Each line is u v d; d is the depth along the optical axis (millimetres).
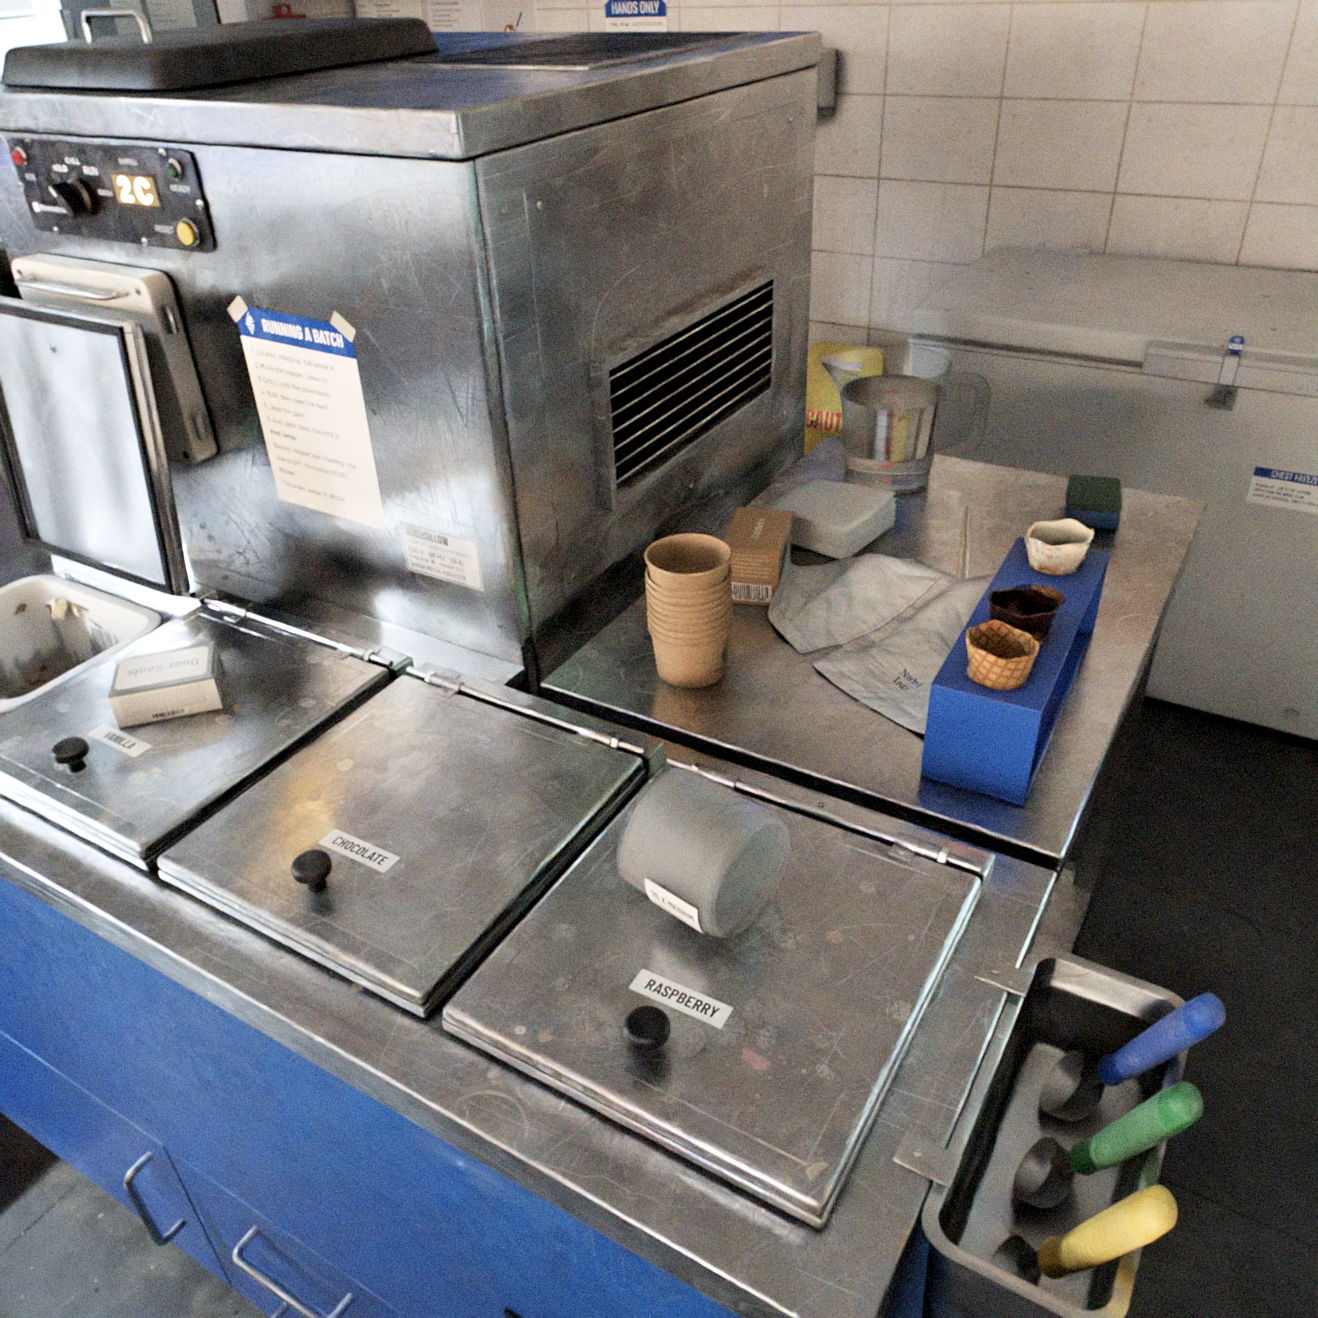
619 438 1258
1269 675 2337
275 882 902
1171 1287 1481
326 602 1359
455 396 1073
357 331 1100
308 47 1250
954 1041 783
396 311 1059
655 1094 722
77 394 1250
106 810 987
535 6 3181
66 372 1244
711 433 1417
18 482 1388
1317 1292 1468
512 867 904
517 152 993
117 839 958
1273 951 1948
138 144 1132
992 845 966
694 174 1257
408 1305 1036
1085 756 1041
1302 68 2343
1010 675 947
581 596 1284
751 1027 763
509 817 956
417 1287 995
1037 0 2533
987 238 2846
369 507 1224
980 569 1347
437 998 819
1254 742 2436
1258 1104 1702
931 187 2857
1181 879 2102
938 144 2797
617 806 996
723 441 1494
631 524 1336
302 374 1174
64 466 1318
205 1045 972
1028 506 1485
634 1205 691
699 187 1273
